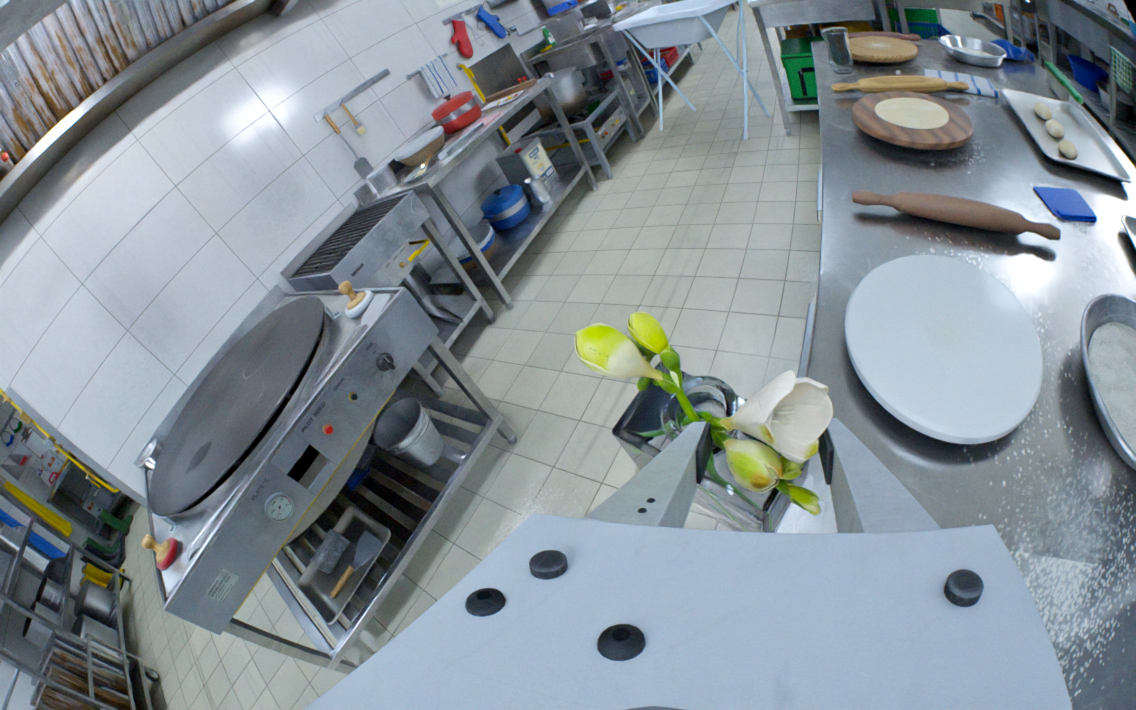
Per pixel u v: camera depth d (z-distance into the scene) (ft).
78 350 4.465
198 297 5.667
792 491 0.486
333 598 4.455
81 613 6.552
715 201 6.475
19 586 5.748
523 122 9.807
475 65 8.526
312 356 6.098
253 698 4.545
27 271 3.752
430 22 7.533
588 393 5.348
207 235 5.608
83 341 4.508
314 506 3.936
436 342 4.361
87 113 3.498
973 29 4.883
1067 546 0.328
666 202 7.192
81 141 3.937
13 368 3.749
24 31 1.362
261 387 3.989
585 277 6.964
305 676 4.493
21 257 3.650
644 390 0.719
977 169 1.117
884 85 1.807
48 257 3.957
